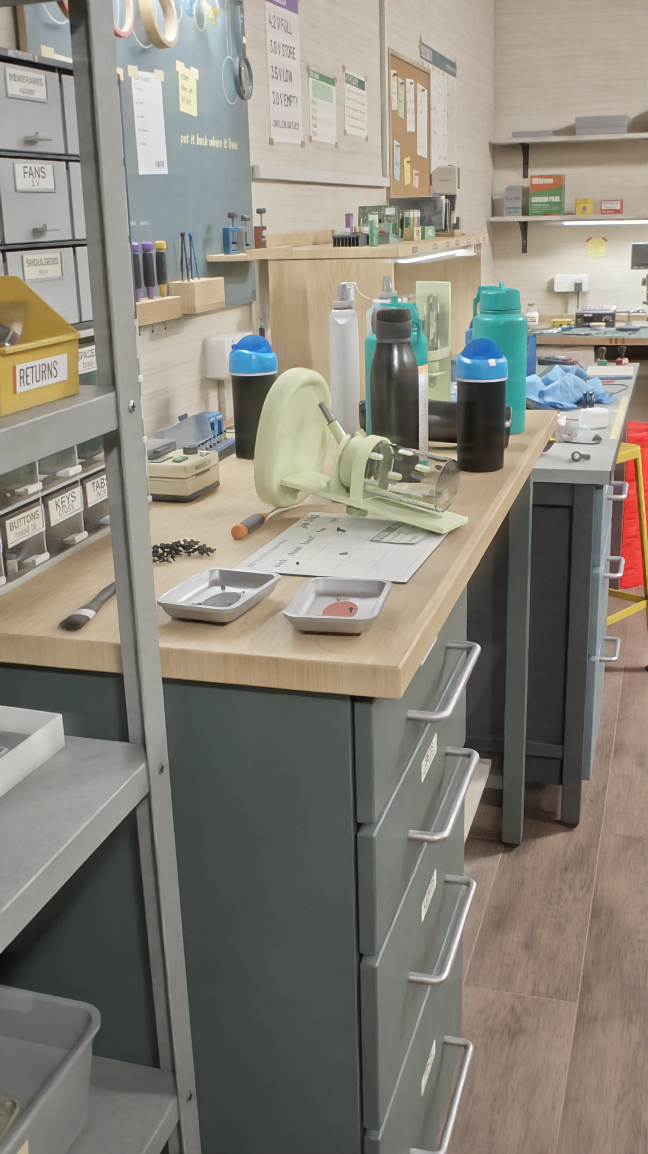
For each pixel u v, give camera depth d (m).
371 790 1.013
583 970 1.966
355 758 1.009
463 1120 1.643
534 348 3.017
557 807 2.512
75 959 1.172
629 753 2.750
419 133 3.518
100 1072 1.060
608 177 4.866
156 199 1.767
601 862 2.293
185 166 1.861
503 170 4.982
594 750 2.520
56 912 1.161
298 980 1.096
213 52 1.940
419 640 1.013
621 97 4.756
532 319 4.949
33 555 1.248
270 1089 1.149
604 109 4.789
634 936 2.053
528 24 4.775
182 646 1.006
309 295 2.242
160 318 1.703
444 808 1.371
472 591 2.361
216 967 1.121
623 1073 1.722
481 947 2.039
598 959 1.993
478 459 1.629
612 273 4.979
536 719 2.404
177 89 1.812
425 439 1.650
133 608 0.922
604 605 2.545
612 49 4.710
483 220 4.803
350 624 0.998
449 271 3.193
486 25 4.617
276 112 2.306
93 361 1.309
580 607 2.273
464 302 3.207
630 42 4.682
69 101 1.219
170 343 1.893
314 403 1.417
